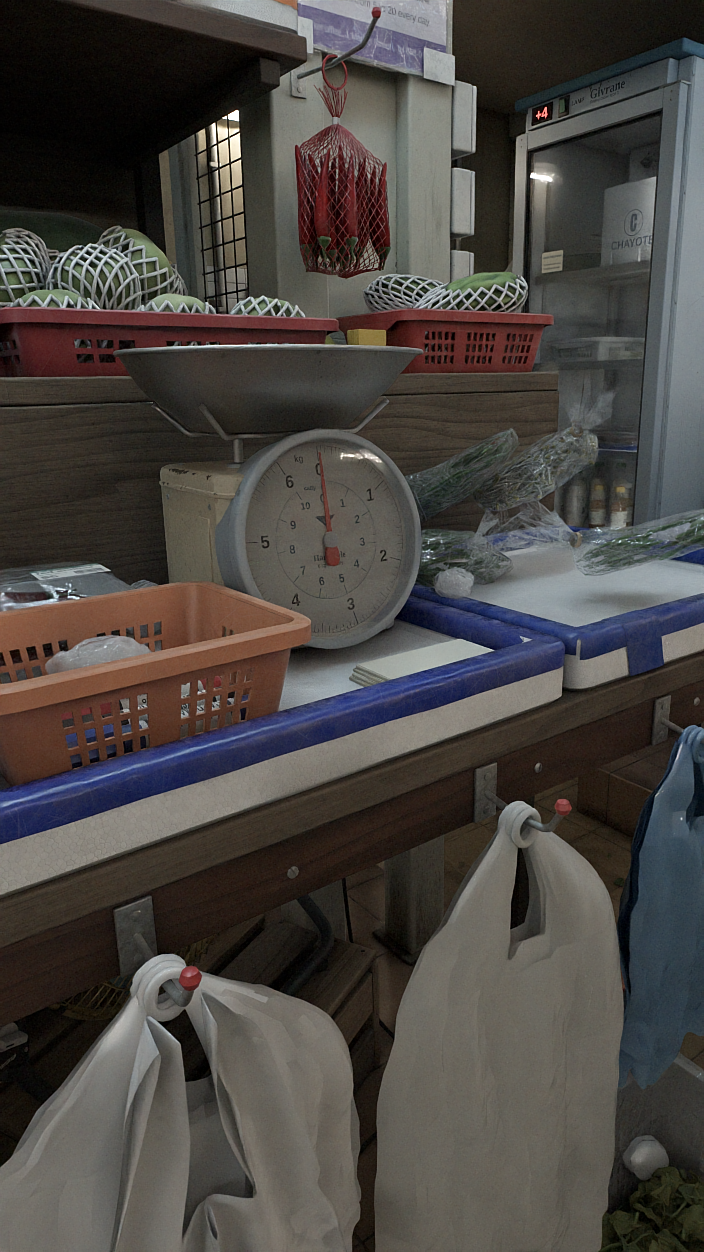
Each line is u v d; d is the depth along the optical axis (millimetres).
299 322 899
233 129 2767
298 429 684
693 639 757
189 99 1033
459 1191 616
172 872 470
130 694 481
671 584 931
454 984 574
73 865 435
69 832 429
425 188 1169
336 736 524
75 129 1142
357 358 653
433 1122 581
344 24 1040
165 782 457
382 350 665
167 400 660
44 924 430
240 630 602
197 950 1131
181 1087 414
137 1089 416
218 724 530
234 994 469
